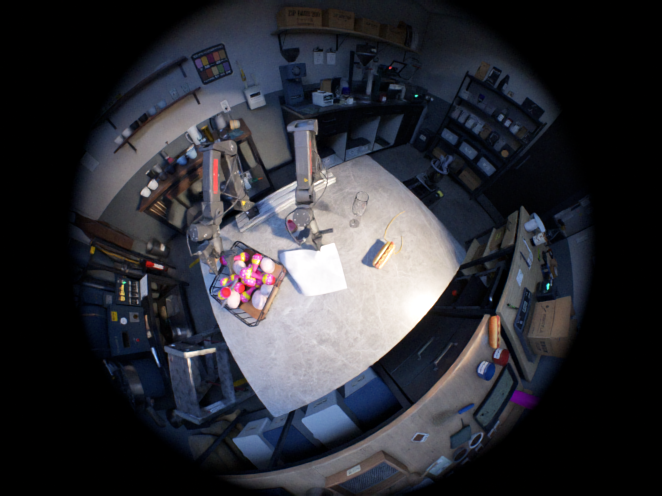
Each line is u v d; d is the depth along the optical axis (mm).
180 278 1210
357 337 495
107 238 482
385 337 490
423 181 1523
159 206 855
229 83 702
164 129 602
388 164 1978
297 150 394
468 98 973
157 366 388
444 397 253
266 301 455
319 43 724
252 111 1061
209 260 433
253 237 675
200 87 565
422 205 769
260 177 1518
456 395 246
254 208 654
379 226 704
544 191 663
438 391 270
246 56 577
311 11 346
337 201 766
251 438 367
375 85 1311
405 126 1789
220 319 499
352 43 805
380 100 1239
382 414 503
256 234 682
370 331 504
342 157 1799
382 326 511
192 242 1416
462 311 602
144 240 1056
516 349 257
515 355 259
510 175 1054
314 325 516
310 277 588
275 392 379
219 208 424
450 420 195
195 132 777
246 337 477
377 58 923
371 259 633
